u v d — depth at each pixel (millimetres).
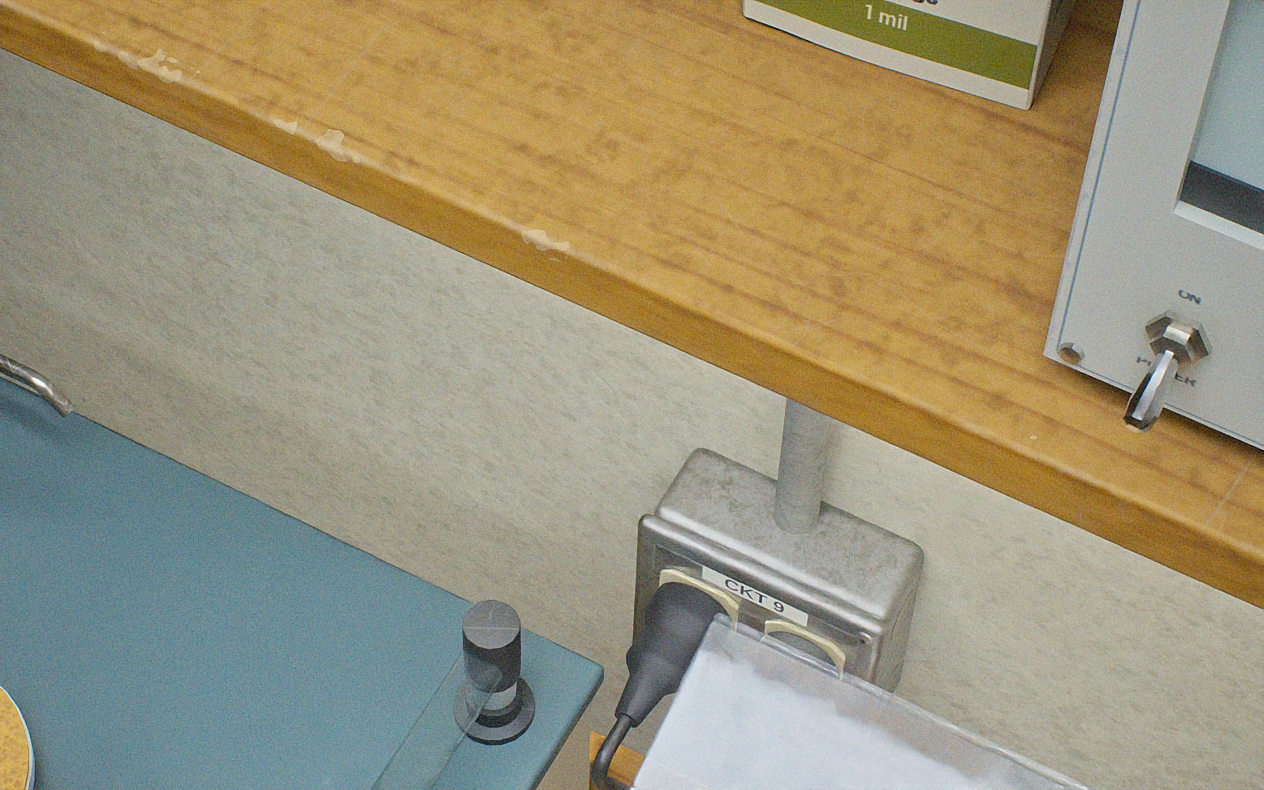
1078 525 620
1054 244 642
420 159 652
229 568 1190
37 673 1161
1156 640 1115
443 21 676
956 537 1130
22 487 1211
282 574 1189
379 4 679
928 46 658
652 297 636
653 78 667
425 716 1152
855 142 657
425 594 1184
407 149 654
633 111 661
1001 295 633
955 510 1117
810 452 1097
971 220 645
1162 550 612
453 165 652
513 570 1325
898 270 637
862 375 621
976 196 649
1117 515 611
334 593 1184
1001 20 644
